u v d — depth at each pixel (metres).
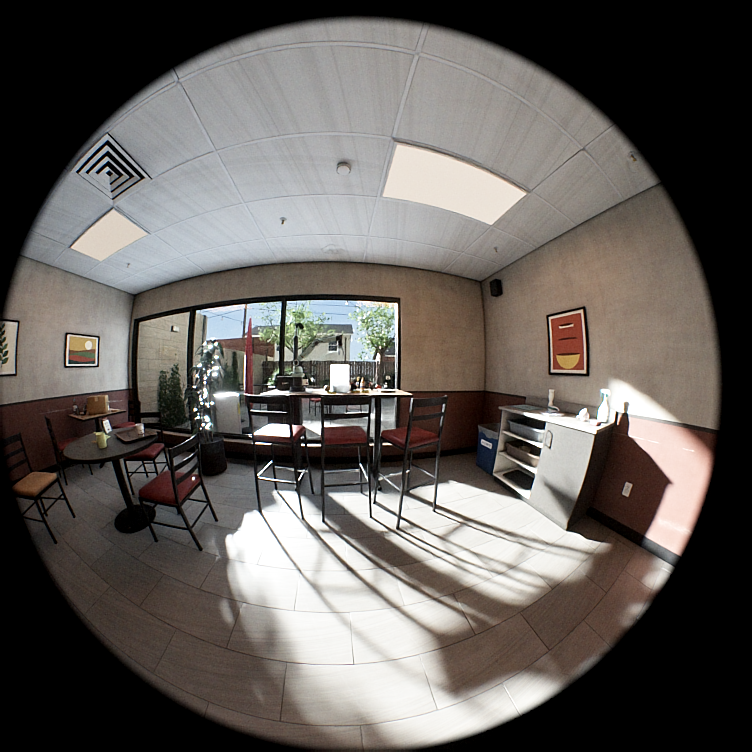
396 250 2.160
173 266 1.811
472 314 2.704
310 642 0.458
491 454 2.082
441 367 2.707
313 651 0.410
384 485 2.088
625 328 0.678
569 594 0.361
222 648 0.293
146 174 0.439
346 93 0.368
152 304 2.197
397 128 0.605
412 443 1.401
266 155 0.752
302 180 1.059
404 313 2.609
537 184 0.699
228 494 1.648
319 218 1.568
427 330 2.653
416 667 0.315
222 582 0.693
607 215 0.493
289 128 0.573
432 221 1.538
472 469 2.289
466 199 1.136
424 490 1.937
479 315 2.717
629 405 0.675
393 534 1.316
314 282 2.471
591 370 1.073
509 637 0.321
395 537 1.281
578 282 1.072
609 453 0.816
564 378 1.398
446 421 2.769
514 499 1.493
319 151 0.797
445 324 2.673
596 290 0.896
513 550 0.902
